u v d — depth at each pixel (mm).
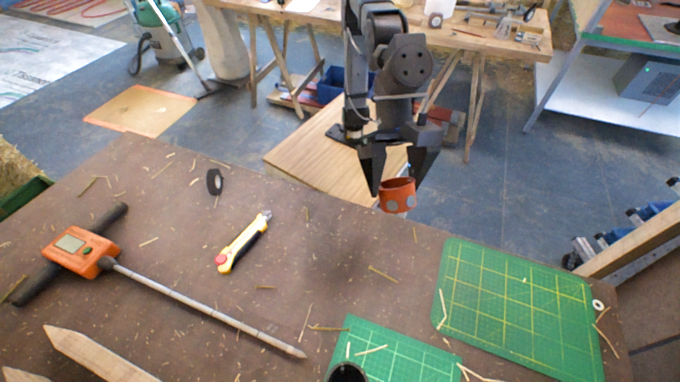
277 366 511
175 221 703
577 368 508
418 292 596
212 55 2394
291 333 545
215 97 2444
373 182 478
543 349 527
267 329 549
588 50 2649
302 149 933
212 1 1760
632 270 1087
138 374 447
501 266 630
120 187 771
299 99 2259
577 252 1380
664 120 1904
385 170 875
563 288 600
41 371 504
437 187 1821
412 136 400
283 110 2332
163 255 646
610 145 2084
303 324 555
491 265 631
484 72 2735
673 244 959
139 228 690
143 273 619
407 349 527
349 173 866
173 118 2253
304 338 540
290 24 3425
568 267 1429
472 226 1638
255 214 718
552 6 2514
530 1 2563
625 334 692
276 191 765
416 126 400
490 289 597
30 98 2420
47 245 660
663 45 1513
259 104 2383
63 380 496
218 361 515
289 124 2217
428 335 544
